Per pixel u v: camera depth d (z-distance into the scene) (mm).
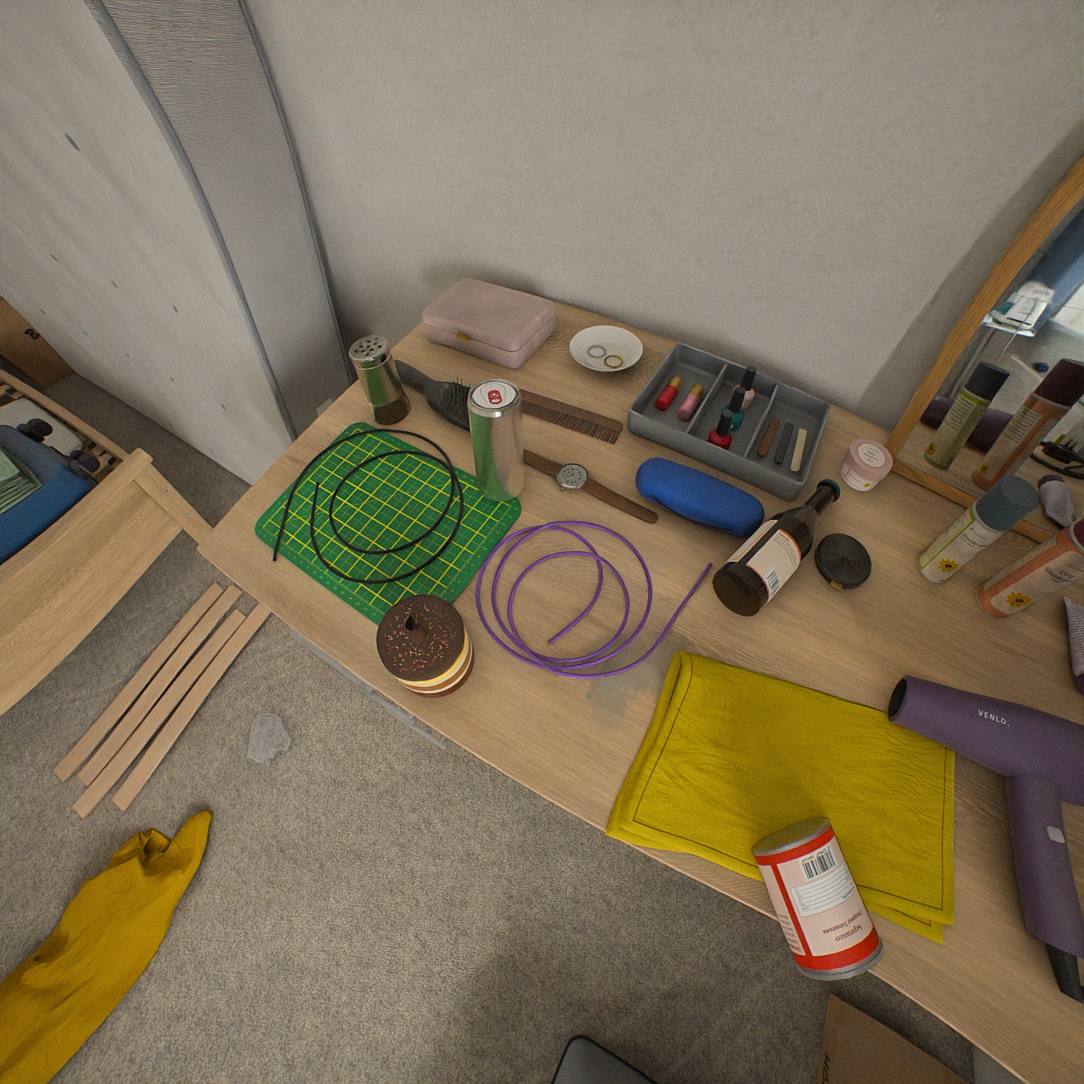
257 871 1059
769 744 491
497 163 701
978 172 437
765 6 427
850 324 628
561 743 504
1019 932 395
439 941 993
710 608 571
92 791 1136
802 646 544
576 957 973
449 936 998
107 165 764
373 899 1037
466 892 1048
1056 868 385
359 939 992
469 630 566
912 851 427
